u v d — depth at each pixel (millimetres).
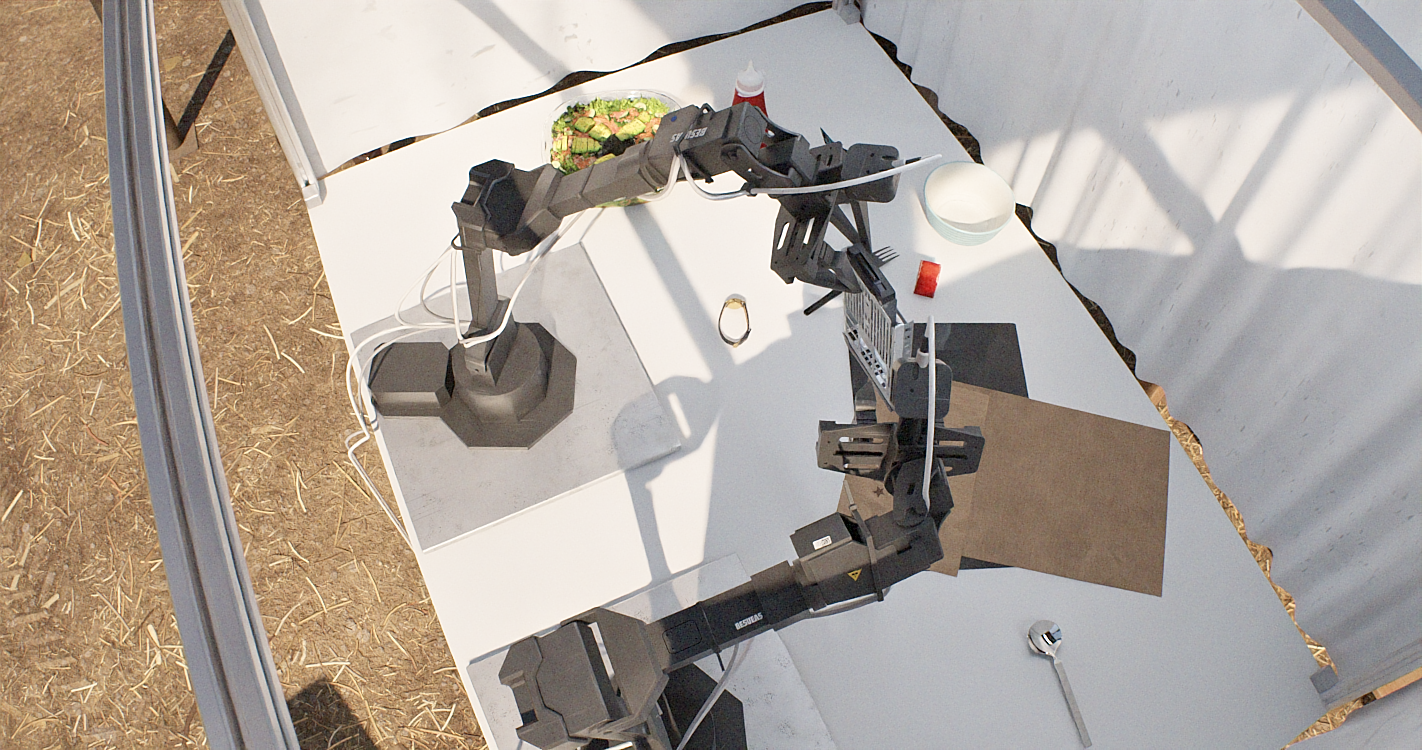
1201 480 1410
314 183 1643
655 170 949
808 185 917
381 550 2095
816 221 939
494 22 1614
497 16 1605
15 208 2585
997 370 1499
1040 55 1435
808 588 812
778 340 1522
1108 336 2376
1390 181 925
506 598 1322
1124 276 1467
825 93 1780
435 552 1352
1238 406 1324
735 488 1405
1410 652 1037
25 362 2318
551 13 1653
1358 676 1145
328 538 2106
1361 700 1911
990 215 1622
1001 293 1570
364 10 1471
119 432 2222
